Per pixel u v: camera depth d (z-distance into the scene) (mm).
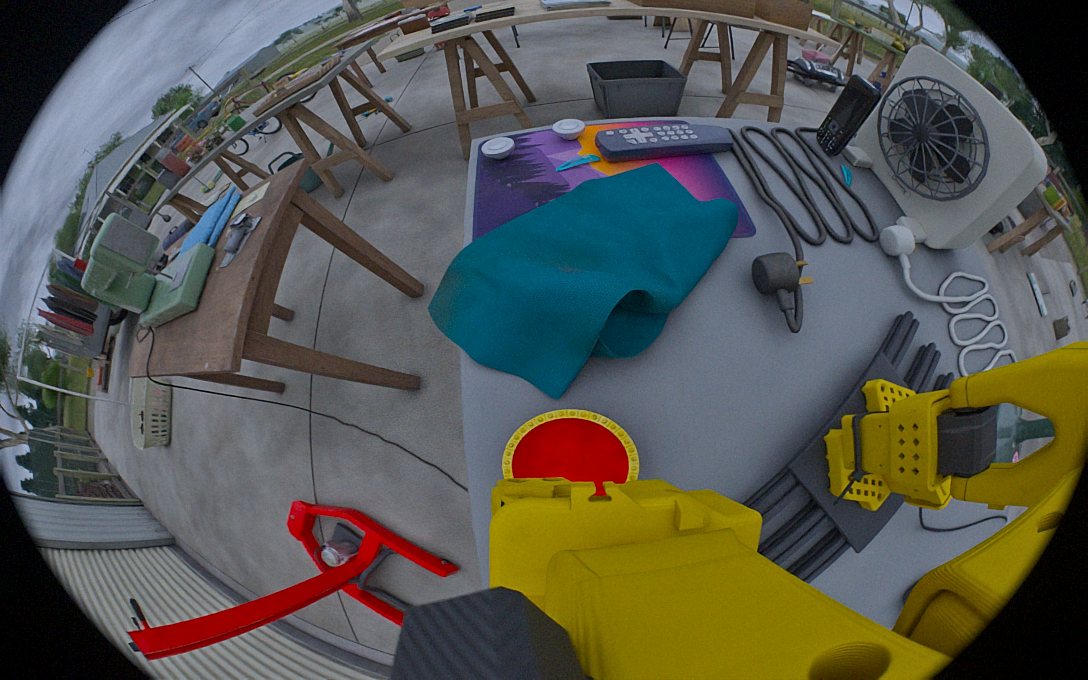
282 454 1066
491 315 229
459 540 862
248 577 861
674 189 269
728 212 223
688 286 223
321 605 792
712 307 231
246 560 902
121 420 1605
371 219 1384
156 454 1271
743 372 211
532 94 1469
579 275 190
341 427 1059
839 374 193
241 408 1188
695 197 264
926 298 177
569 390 230
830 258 223
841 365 194
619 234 241
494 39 1046
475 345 241
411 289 1105
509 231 281
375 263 889
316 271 1347
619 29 1958
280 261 533
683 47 1672
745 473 187
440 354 1084
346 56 854
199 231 497
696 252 225
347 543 838
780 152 267
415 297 1178
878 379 149
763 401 201
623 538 57
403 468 973
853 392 165
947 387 140
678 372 220
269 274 503
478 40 2278
